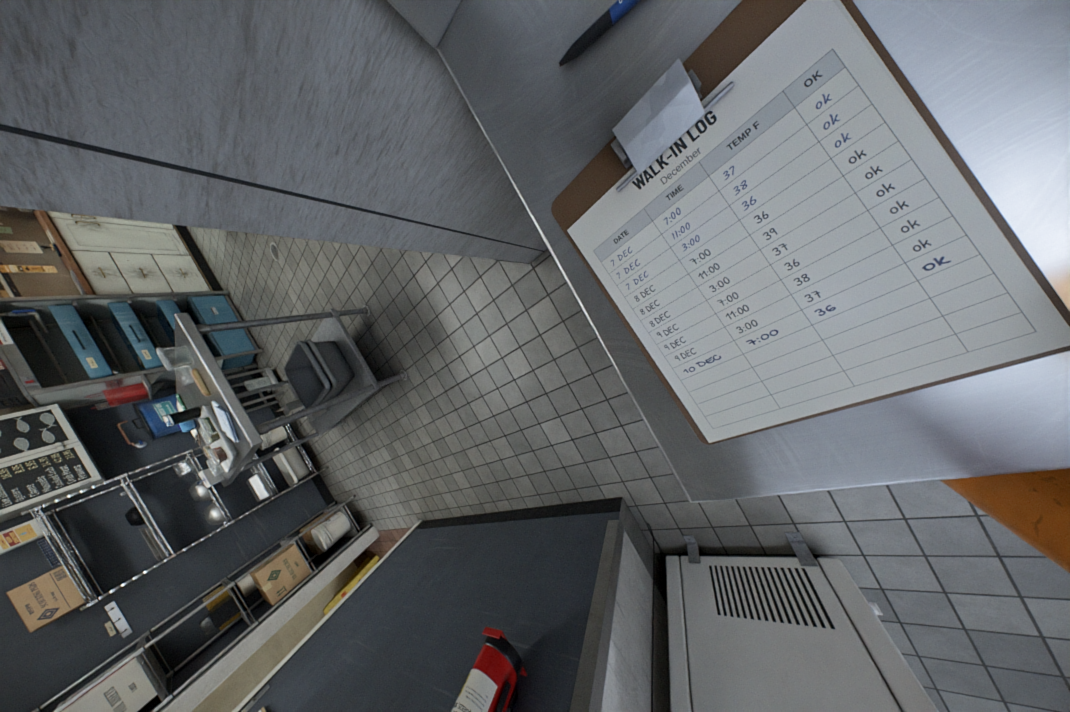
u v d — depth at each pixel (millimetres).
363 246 1760
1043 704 834
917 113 154
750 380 229
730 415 244
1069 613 755
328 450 3090
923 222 164
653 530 1325
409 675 1055
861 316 187
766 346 217
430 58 305
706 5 184
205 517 2508
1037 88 138
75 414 2353
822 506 961
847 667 714
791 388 217
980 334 165
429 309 1633
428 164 436
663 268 236
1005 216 153
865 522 916
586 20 216
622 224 241
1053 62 134
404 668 1097
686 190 213
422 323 1700
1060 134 139
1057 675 801
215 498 2745
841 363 199
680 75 185
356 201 429
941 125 154
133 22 192
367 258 1775
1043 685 821
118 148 243
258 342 3171
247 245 2573
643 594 1120
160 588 2315
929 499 824
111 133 233
